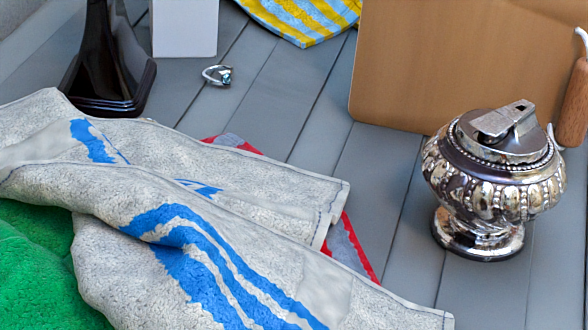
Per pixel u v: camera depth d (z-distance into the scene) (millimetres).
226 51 662
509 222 476
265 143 574
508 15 541
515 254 507
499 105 573
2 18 770
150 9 657
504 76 562
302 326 404
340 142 587
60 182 432
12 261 427
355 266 488
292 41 677
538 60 551
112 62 572
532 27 541
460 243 505
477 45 555
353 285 453
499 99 571
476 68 563
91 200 421
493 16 543
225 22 695
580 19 532
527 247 516
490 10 541
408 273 495
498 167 467
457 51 560
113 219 418
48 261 436
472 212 476
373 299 454
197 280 377
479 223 486
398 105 589
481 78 566
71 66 610
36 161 449
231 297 388
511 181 468
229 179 517
